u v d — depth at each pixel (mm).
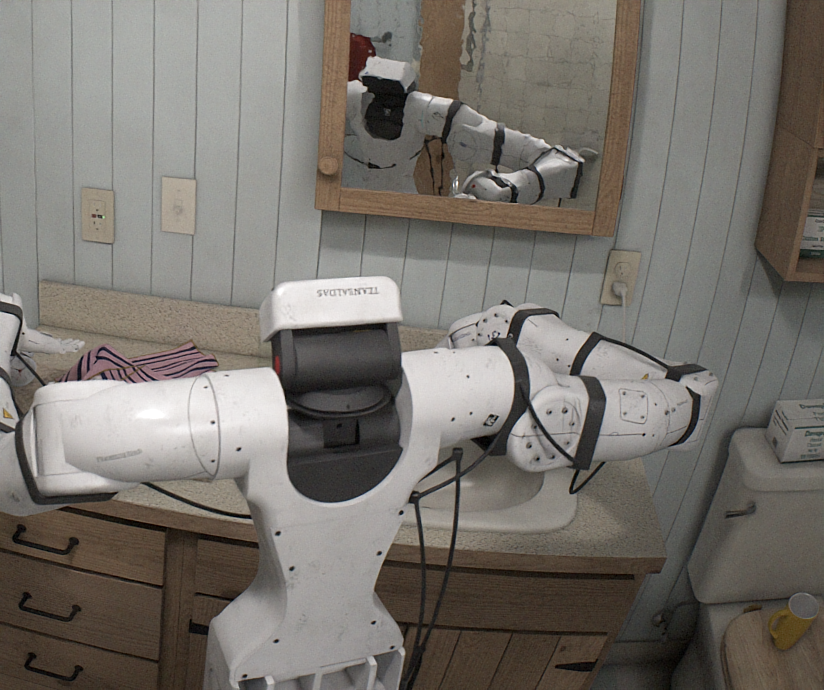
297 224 1677
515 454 779
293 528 759
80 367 1625
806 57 1138
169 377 1641
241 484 769
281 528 757
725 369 1426
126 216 1795
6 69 1800
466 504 1409
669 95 1361
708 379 832
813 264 1190
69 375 1637
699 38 1312
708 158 1357
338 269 1671
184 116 1698
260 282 1734
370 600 787
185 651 1388
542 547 1098
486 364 786
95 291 1841
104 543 1348
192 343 1794
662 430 783
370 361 764
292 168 1652
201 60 1658
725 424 1447
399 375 788
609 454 786
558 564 1078
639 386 805
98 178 1794
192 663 1365
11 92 1810
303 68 1596
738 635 1188
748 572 1301
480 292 1583
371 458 766
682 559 1542
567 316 1531
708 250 1394
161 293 1813
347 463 763
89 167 1794
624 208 1443
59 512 1360
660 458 1518
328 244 1666
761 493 1258
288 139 1641
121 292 1834
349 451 773
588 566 1062
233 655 796
